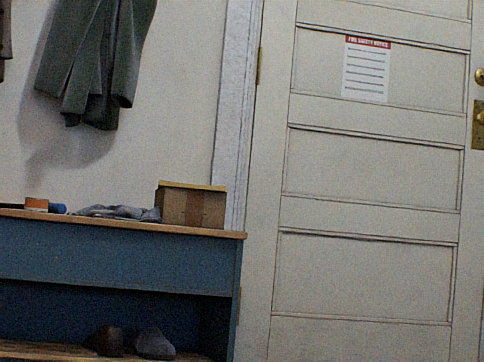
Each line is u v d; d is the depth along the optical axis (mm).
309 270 3168
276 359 3107
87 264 2583
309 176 3188
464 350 3293
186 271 2656
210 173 3080
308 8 3211
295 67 3198
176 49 3074
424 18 3328
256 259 3108
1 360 2852
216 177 3064
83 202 2964
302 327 3137
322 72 3223
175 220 2708
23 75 2937
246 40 3119
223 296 2681
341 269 3199
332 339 3163
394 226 3248
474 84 3366
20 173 2917
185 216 2713
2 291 2848
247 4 3128
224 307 2750
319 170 3199
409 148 3293
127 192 3004
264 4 3169
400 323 3240
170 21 3075
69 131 2966
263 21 3164
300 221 3157
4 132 2911
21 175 2917
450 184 3328
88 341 2783
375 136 3252
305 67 3207
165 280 2639
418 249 3280
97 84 2828
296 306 3148
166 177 3040
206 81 3095
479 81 3362
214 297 2873
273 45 3169
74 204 2956
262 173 3132
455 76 3360
